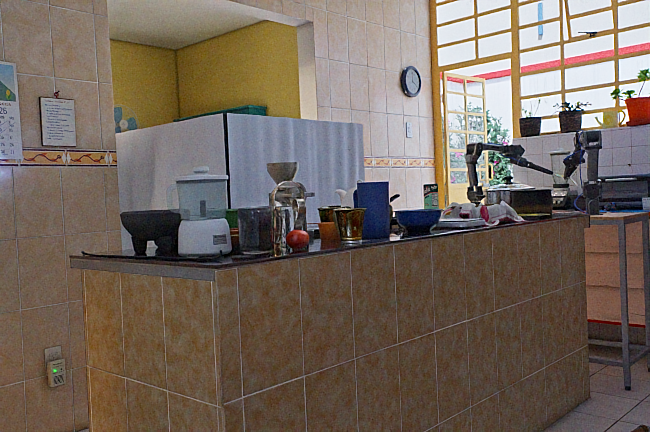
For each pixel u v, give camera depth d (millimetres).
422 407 1974
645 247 3322
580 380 2895
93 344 1801
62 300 2790
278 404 1527
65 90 2810
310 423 1607
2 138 2608
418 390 1959
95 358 1797
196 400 1473
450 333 2098
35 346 2705
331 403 1666
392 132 4572
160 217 1763
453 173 7471
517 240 2461
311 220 2920
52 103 2752
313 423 1616
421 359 1973
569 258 2824
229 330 1420
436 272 2040
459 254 2146
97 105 2917
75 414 2830
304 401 1593
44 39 2746
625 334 3049
